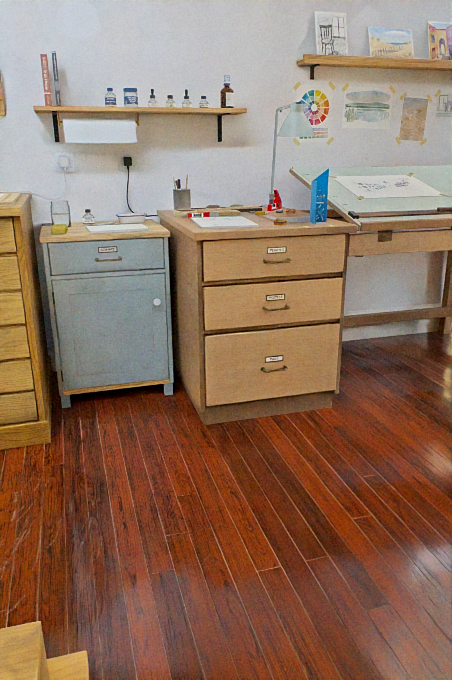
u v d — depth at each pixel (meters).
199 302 2.003
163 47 2.435
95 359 2.302
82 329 2.248
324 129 2.747
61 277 2.168
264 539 1.544
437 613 1.293
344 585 1.379
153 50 2.427
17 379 1.958
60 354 2.258
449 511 1.657
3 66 2.291
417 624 1.264
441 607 1.310
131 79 2.439
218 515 1.647
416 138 2.898
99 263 2.187
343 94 2.721
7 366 1.934
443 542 1.527
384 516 1.637
